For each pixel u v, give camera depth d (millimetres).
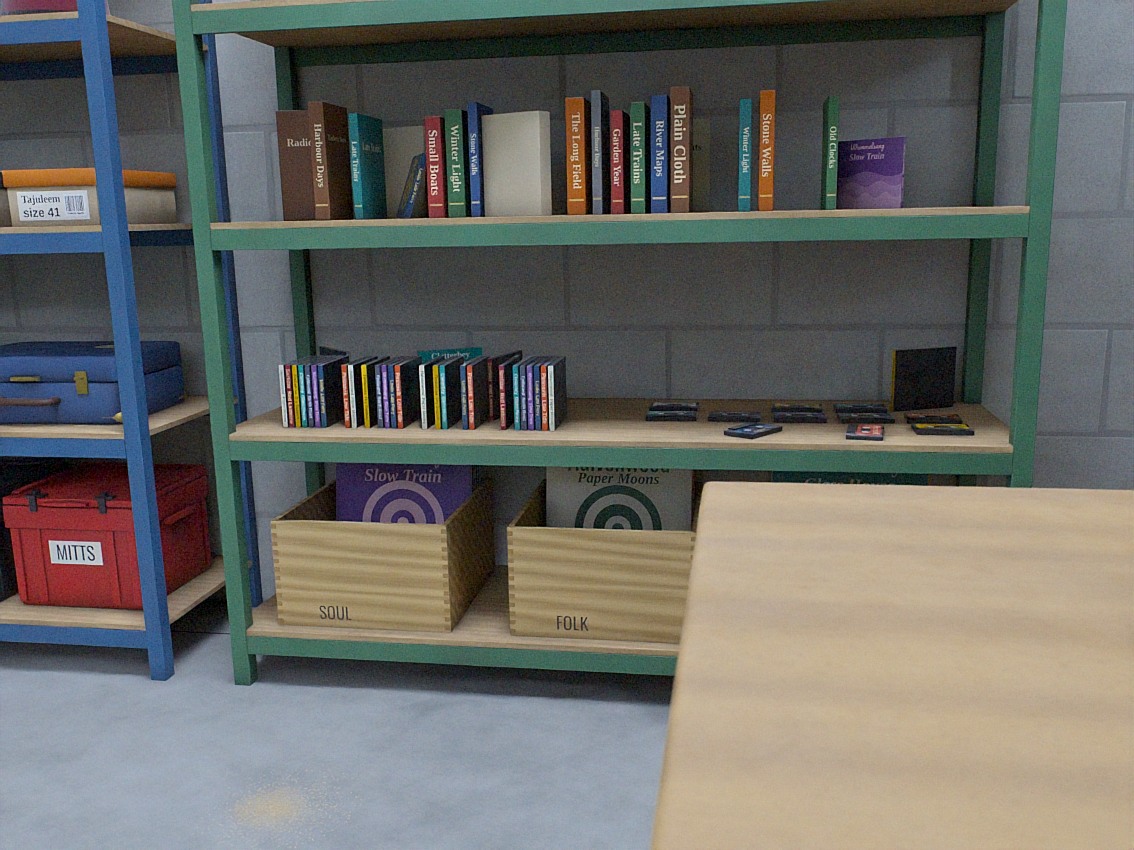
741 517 426
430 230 1868
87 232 1977
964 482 2214
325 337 2421
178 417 2209
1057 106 1661
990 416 2042
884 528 407
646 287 2277
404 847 1568
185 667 2219
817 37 2101
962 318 2183
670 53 2169
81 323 2515
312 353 2406
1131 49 2029
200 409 2298
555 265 2300
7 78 2399
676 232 1799
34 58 2340
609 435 1941
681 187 1901
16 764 1833
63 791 1742
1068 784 225
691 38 2140
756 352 2267
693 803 221
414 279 2358
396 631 2078
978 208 1713
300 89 2311
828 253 2200
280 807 1681
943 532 401
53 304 2517
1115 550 376
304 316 2378
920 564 365
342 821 1639
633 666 1978
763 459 1855
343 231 1894
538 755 1827
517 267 2314
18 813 1680
